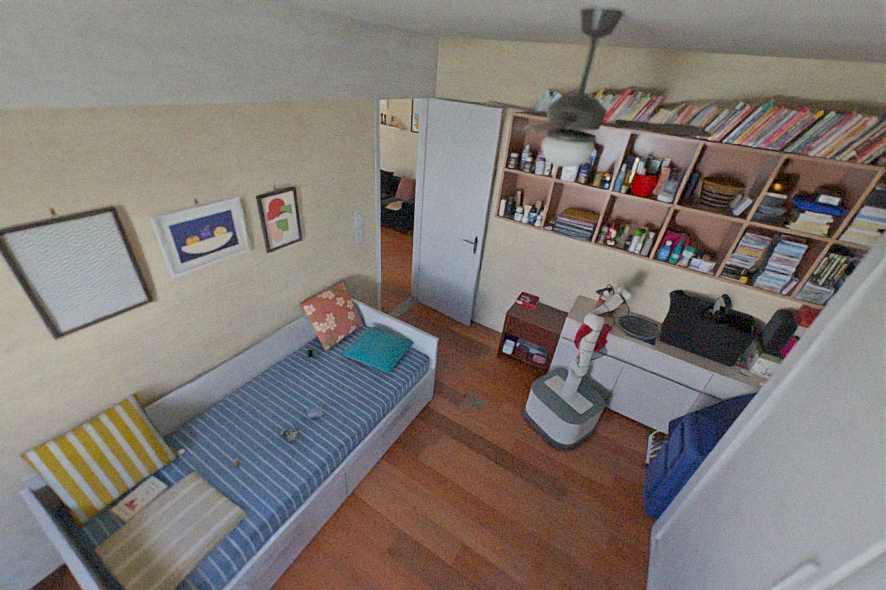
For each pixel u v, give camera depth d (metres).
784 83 2.029
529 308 3.316
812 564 0.981
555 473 2.523
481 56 2.799
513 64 2.705
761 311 2.536
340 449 2.026
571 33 1.842
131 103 1.434
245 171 1.932
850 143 1.789
